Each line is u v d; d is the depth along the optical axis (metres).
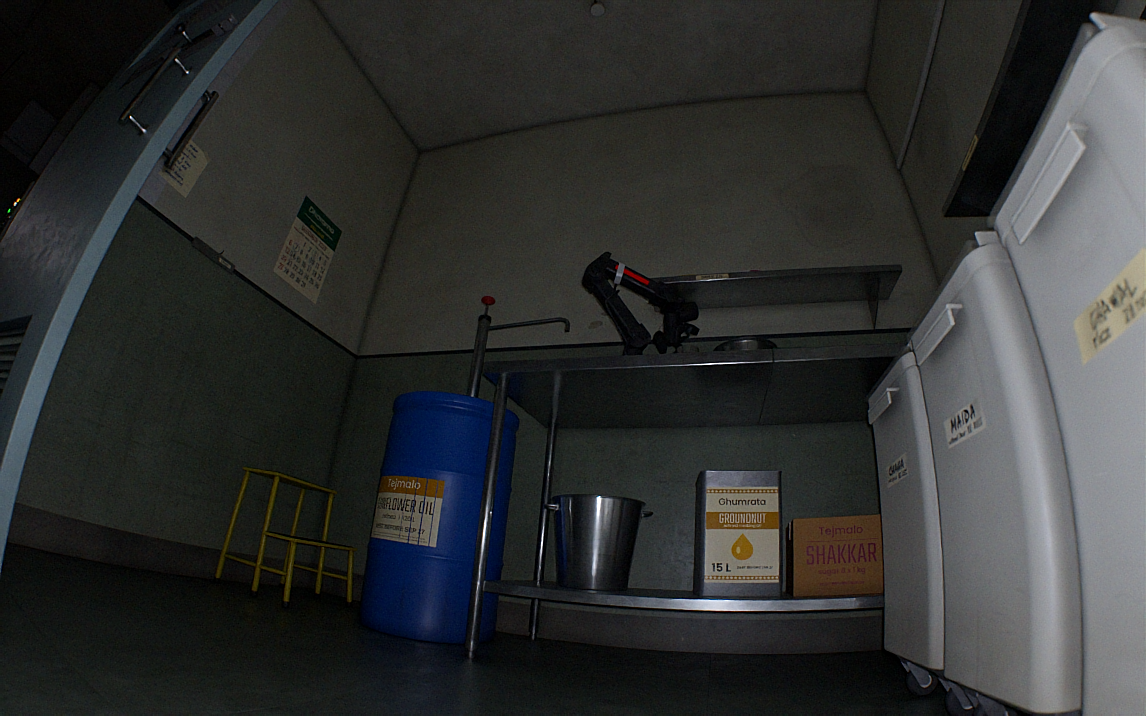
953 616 0.538
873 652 1.268
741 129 2.382
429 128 2.905
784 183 2.164
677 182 2.348
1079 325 0.327
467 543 1.470
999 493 0.462
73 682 0.371
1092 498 0.298
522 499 1.911
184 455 1.489
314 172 2.183
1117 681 0.213
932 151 1.617
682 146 2.443
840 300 1.834
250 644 0.847
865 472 1.561
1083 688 0.254
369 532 2.043
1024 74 0.742
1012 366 0.454
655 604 1.120
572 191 2.523
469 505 1.514
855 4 1.821
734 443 1.758
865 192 2.014
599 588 1.290
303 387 2.112
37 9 2.177
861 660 1.171
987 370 0.504
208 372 1.621
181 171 1.475
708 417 1.703
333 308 2.330
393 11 2.138
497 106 2.725
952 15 1.192
